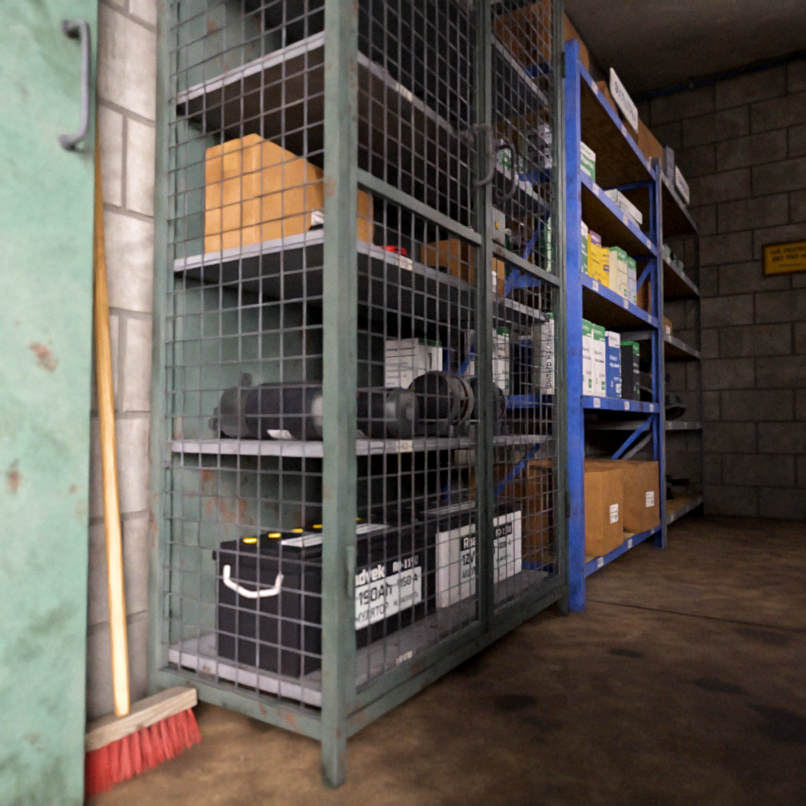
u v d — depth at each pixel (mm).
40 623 853
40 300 861
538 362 2202
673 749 1166
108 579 1098
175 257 1372
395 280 1423
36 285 857
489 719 1285
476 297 1531
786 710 1324
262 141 1181
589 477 2212
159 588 1291
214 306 1457
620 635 1797
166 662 1301
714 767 1105
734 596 2204
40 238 863
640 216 3055
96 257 1154
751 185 4081
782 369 3954
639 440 4394
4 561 814
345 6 1098
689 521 3911
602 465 2733
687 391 4244
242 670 1198
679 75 4235
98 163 1181
